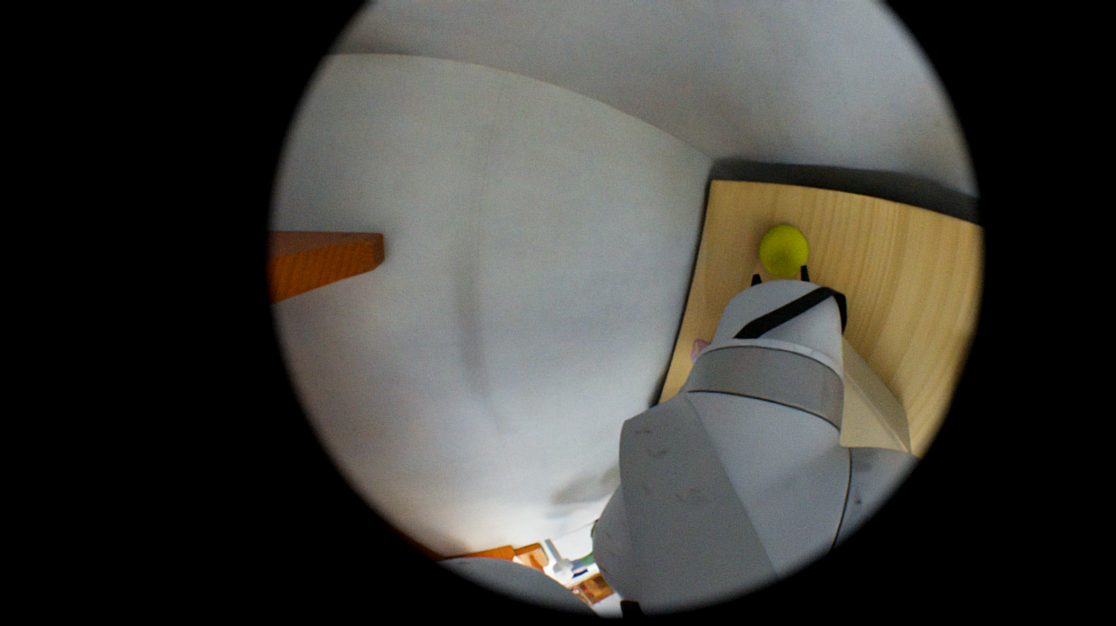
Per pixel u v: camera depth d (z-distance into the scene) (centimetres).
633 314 23.3
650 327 25.6
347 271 6.0
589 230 18.0
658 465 5.3
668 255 24.5
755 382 6.1
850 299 12.6
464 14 5.3
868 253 11.5
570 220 16.8
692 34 7.0
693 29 6.7
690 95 12.5
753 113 12.5
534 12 6.2
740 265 21.0
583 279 18.7
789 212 17.1
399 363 10.4
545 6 5.9
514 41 8.1
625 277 21.5
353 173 7.0
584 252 18.2
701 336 24.3
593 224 18.1
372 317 9.0
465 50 8.1
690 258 27.1
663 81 11.5
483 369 14.8
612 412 25.7
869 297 11.3
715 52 7.8
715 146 21.0
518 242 14.8
